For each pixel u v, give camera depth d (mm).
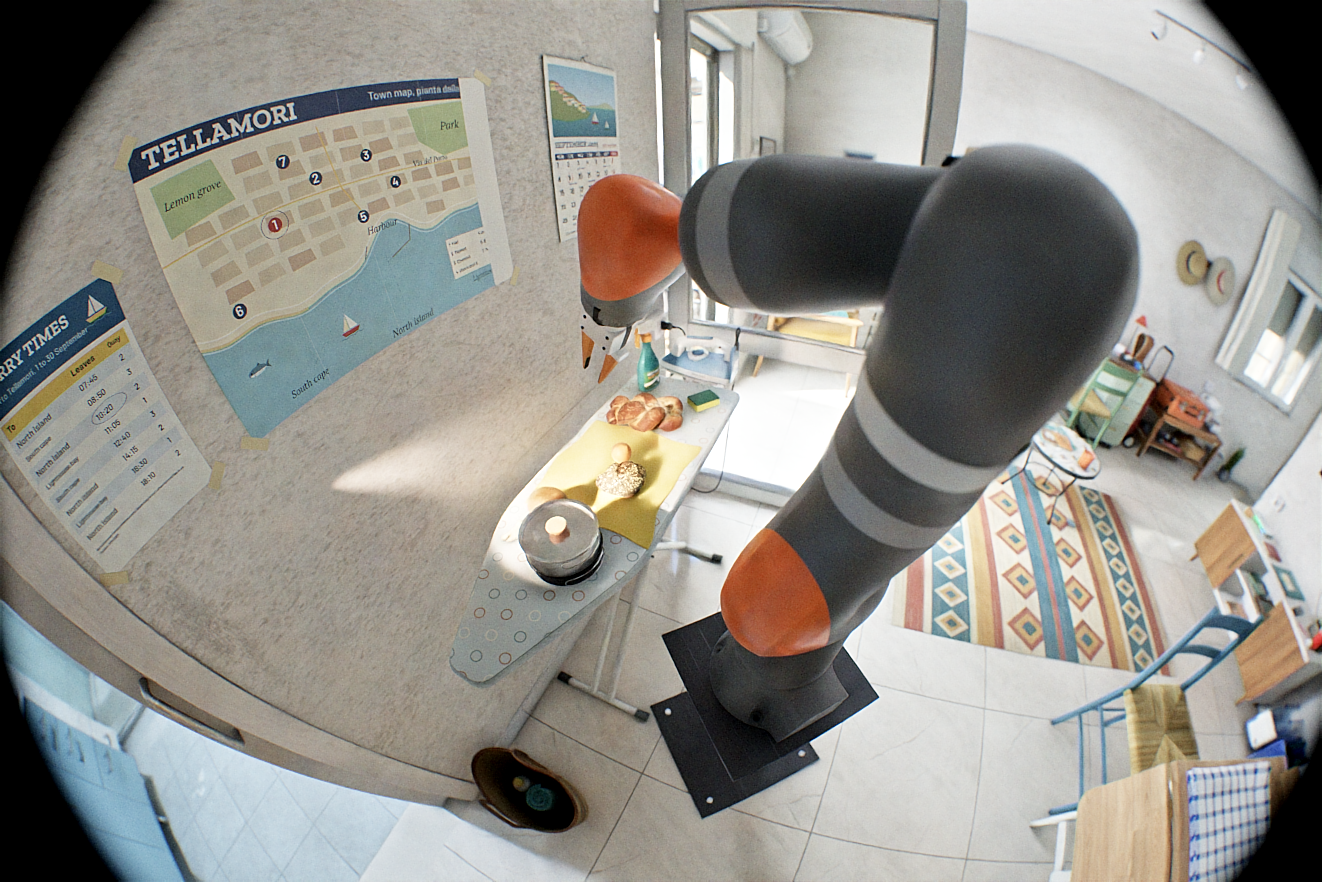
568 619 707
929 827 889
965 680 1276
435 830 909
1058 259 98
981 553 1728
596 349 1168
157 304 213
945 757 1067
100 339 154
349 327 486
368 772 607
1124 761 804
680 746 1200
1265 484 1606
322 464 498
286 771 917
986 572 1642
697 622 822
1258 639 662
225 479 349
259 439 390
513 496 989
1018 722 1093
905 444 209
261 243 315
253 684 388
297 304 396
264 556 417
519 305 827
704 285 315
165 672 242
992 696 1201
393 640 688
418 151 470
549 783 1091
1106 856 366
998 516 1897
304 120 288
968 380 147
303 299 402
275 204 310
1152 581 1399
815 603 359
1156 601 1300
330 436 503
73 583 132
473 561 895
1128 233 87
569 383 1092
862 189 219
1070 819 625
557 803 925
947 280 134
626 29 739
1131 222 90
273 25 169
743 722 659
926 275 143
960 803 925
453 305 663
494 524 942
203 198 219
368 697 628
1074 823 715
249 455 380
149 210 161
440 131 486
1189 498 1817
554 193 794
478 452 837
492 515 928
